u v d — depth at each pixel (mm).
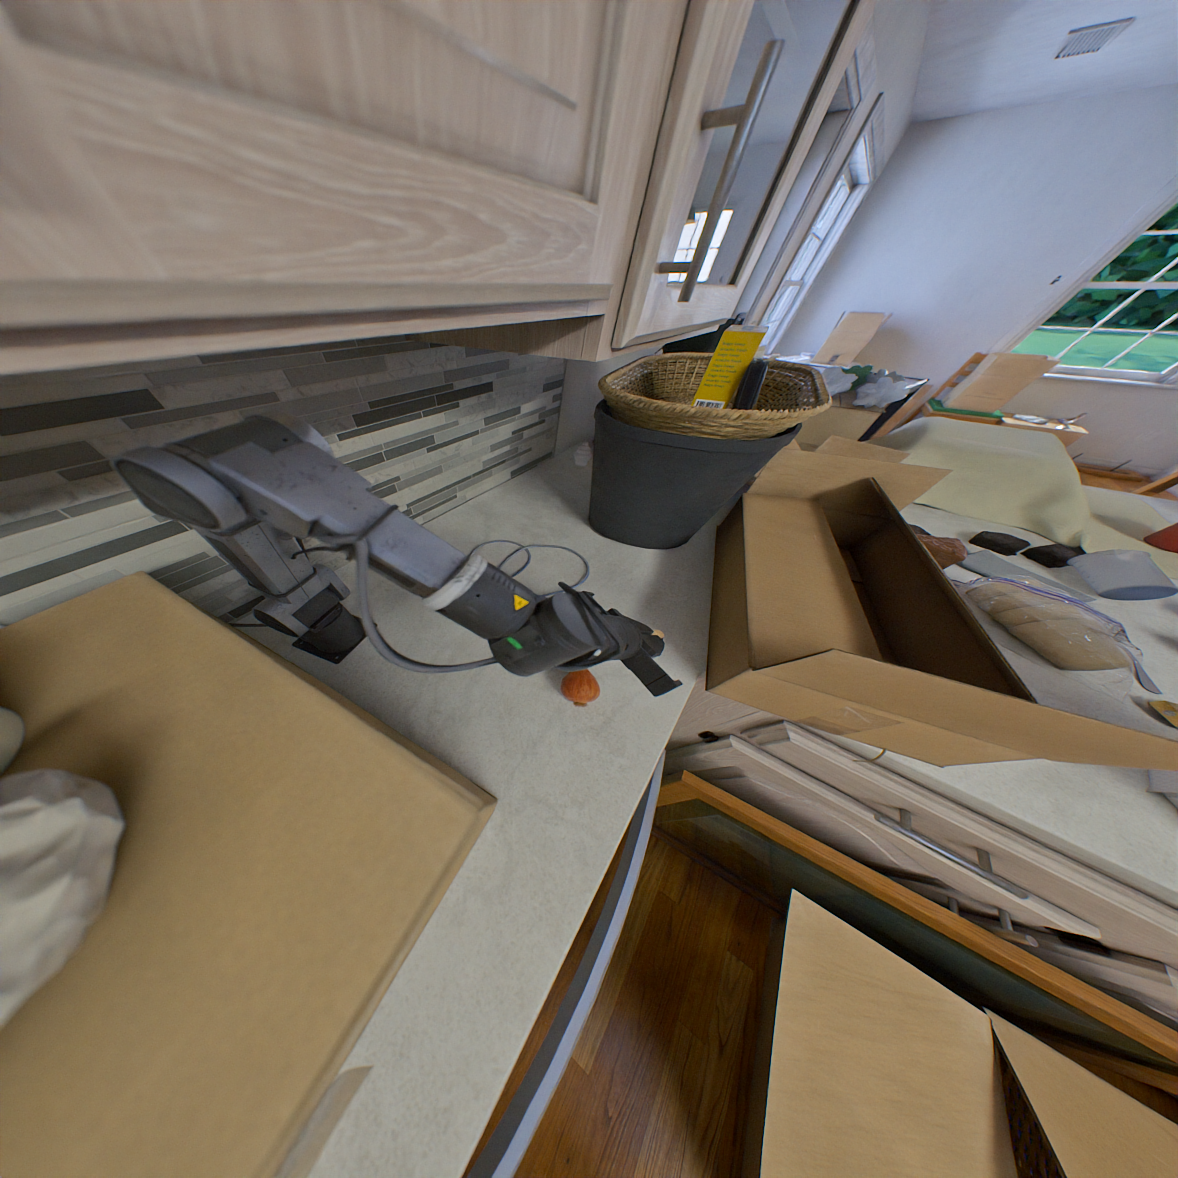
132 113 86
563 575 631
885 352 3118
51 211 85
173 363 331
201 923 128
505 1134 266
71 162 83
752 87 227
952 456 794
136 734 181
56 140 81
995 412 2753
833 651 270
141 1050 107
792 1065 413
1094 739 244
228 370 364
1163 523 783
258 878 138
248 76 101
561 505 831
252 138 102
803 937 492
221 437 187
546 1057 292
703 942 793
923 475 548
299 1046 108
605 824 341
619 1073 661
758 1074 649
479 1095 227
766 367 488
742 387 517
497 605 217
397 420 558
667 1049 682
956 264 2610
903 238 2661
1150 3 1344
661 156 255
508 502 840
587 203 212
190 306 115
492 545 702
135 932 126
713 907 838
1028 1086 406
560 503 838
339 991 116
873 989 463
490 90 144
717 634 492
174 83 90
